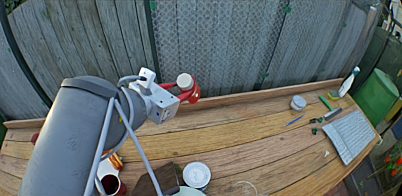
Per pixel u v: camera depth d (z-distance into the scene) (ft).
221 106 2.540
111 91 0.648
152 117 1.154
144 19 3.257
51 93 3.925
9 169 1.138
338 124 2.203
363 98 3.188
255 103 2.613
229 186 1.616
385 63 3.645
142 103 1.001
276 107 2.545
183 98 1.452
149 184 1.188
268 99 2.689
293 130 2.179
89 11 2.718
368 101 2.960
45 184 0.278
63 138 0.400
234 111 2.477
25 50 2.586
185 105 2.331
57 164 0.342
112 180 1.458
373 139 1.805
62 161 0.359
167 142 2.047
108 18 2.993
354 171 3.240
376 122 2.770
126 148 1.937
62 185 0.318
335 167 1.612
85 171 0.411
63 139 0.399
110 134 0.696
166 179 1.161
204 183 1.341
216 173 1.741
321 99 2.660
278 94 2.669
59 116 0.437
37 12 2.129
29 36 2.409
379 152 3.814
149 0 1.373
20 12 1.826
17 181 1.080
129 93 0.945
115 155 1.749
